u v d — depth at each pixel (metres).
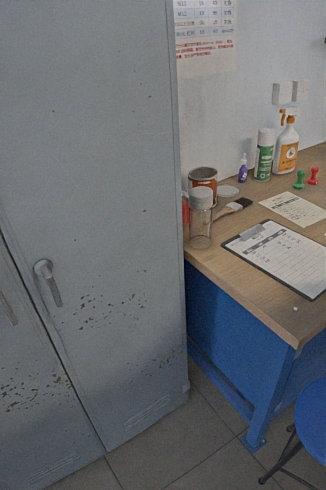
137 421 1.180
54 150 0.531
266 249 0.928
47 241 0.609
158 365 1.066
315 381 0.927
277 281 0.826
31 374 0.763
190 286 1.247
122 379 0.989
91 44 0.474
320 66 1.310
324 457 0.748
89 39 0.468
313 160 1.413
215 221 1.079
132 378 1.018
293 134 1.232
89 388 0.919
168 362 1.093
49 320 0.708
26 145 0.503
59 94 0.490
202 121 1.129
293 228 1.007
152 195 0.692
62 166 0.552
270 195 1.188
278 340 0.809
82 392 0.908
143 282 0.818
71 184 0.578
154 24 0.508
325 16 1.181
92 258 0.688
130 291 0.808
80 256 0.668
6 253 0.576
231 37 1.010
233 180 1.315
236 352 1.137
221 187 1.268
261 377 1.055
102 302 0.772
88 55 0.482
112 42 0.490
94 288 0.735
